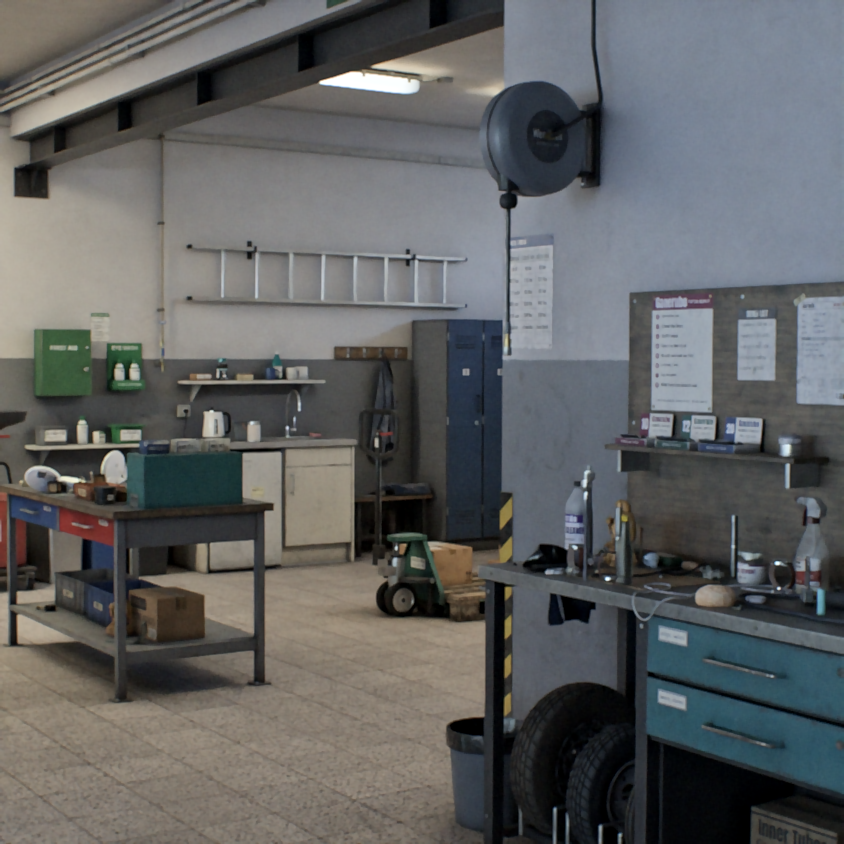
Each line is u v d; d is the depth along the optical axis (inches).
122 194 419.86
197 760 220.99
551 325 206.58
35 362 406.88
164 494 261.19
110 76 340.39
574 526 182.14
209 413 423.75
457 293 482.85
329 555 437.83
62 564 395.03
